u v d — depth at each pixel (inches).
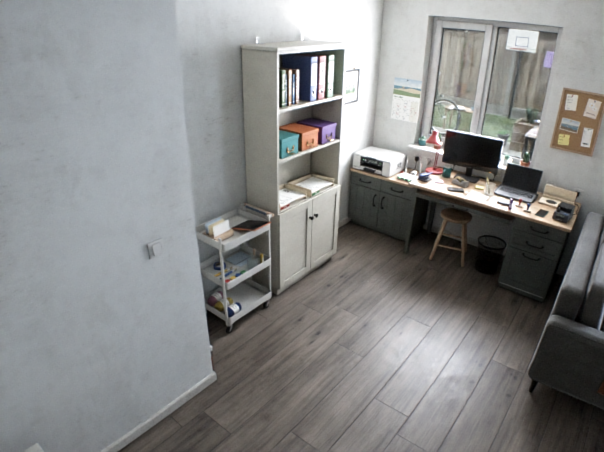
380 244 170.72
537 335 121.84
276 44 113.15
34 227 60.96
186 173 81.04
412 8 153.21
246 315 130.45
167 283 85.51
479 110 155.28
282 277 136.19
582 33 121.05
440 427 94.22
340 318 129.84
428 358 114.52
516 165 144.72
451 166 165.88
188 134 108.30
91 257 70.23
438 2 146.40
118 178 69.98
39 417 69.93
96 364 77.09
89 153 64.60
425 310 133.39
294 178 146.61
